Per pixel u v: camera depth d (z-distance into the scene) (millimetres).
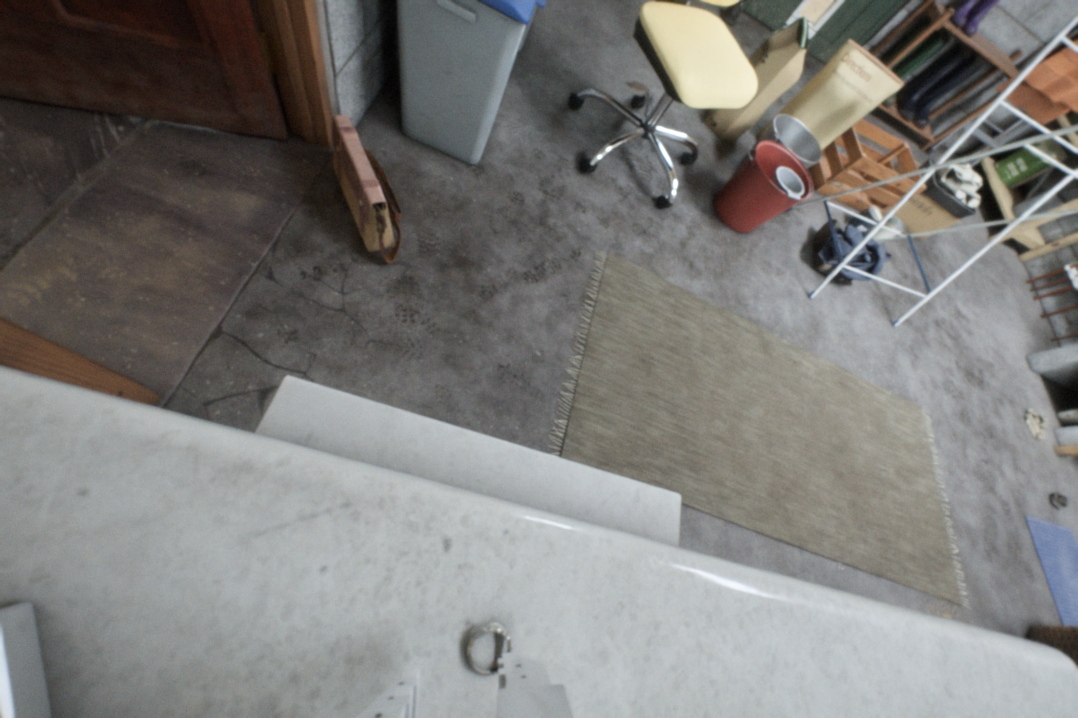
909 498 1543
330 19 927
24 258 858
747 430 1383
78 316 854
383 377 1028
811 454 1442
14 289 833
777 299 1718
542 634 185
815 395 1565
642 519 246
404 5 971
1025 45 2557
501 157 1456
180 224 993
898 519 1481
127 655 138
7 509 141
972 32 2368
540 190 1464
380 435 212
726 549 1192
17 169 915
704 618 214
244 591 154
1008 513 1735
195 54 921
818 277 1888
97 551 145
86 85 950
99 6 819
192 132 1089
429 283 1171
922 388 1853
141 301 905
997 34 2540
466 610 178
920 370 1902
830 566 1302
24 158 928
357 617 164
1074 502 1950
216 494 162
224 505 162
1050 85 1369
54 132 971
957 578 1483
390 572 173
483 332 1174
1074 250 2642
